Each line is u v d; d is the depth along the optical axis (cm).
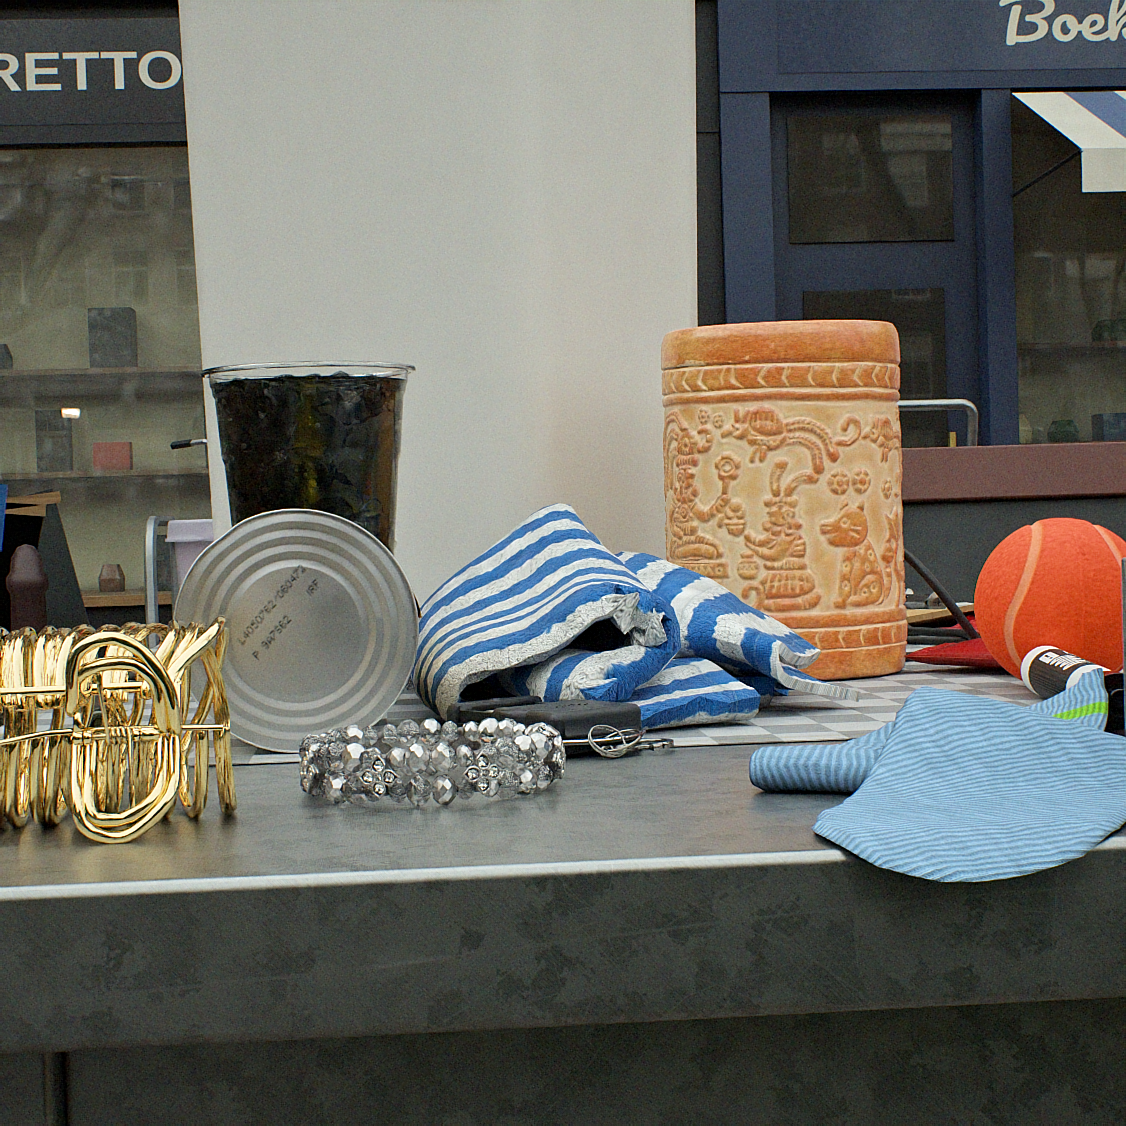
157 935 41.6
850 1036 46.9
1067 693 62.6
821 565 82.5
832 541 82.5
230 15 98.6
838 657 82.7
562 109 91.5
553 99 91.0
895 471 85.2
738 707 66.5
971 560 180.1
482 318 90.1
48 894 41.4
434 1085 46.1
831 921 42.7
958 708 51.8
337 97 94.5
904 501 180.0
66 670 46.4
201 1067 45.7
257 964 41.8
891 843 42.4
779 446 82.3
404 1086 46.1
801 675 70.1
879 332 83.8
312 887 41.8
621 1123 46.5
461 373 91.0
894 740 50.6
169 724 47.1
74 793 46.7
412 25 91.1
